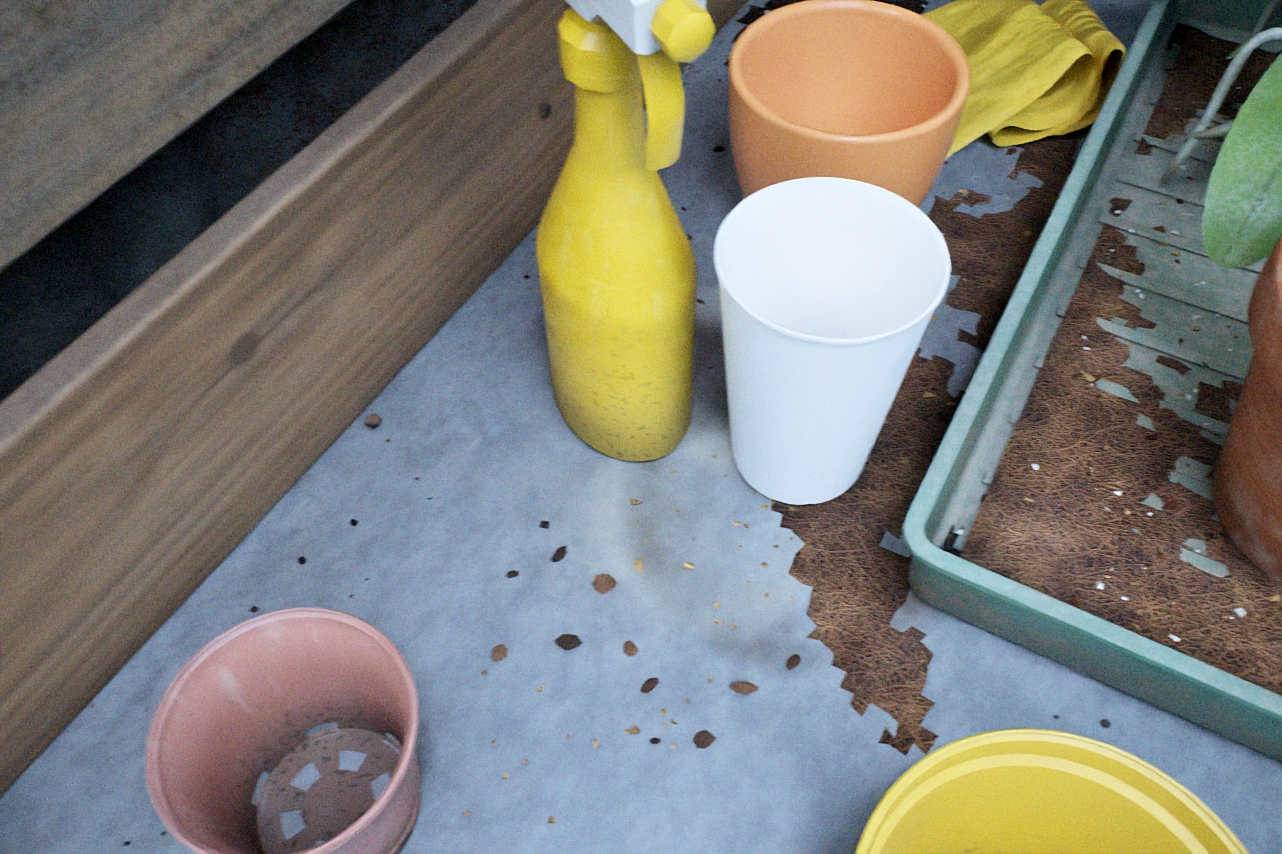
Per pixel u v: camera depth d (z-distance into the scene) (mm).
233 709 407
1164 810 331
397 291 534
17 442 373
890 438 533
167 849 425
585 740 448
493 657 470
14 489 380
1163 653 411
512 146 571
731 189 647
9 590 397
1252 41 560
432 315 571
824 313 504
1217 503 497
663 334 458
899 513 508
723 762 441
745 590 487
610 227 429
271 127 602
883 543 500
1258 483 453
